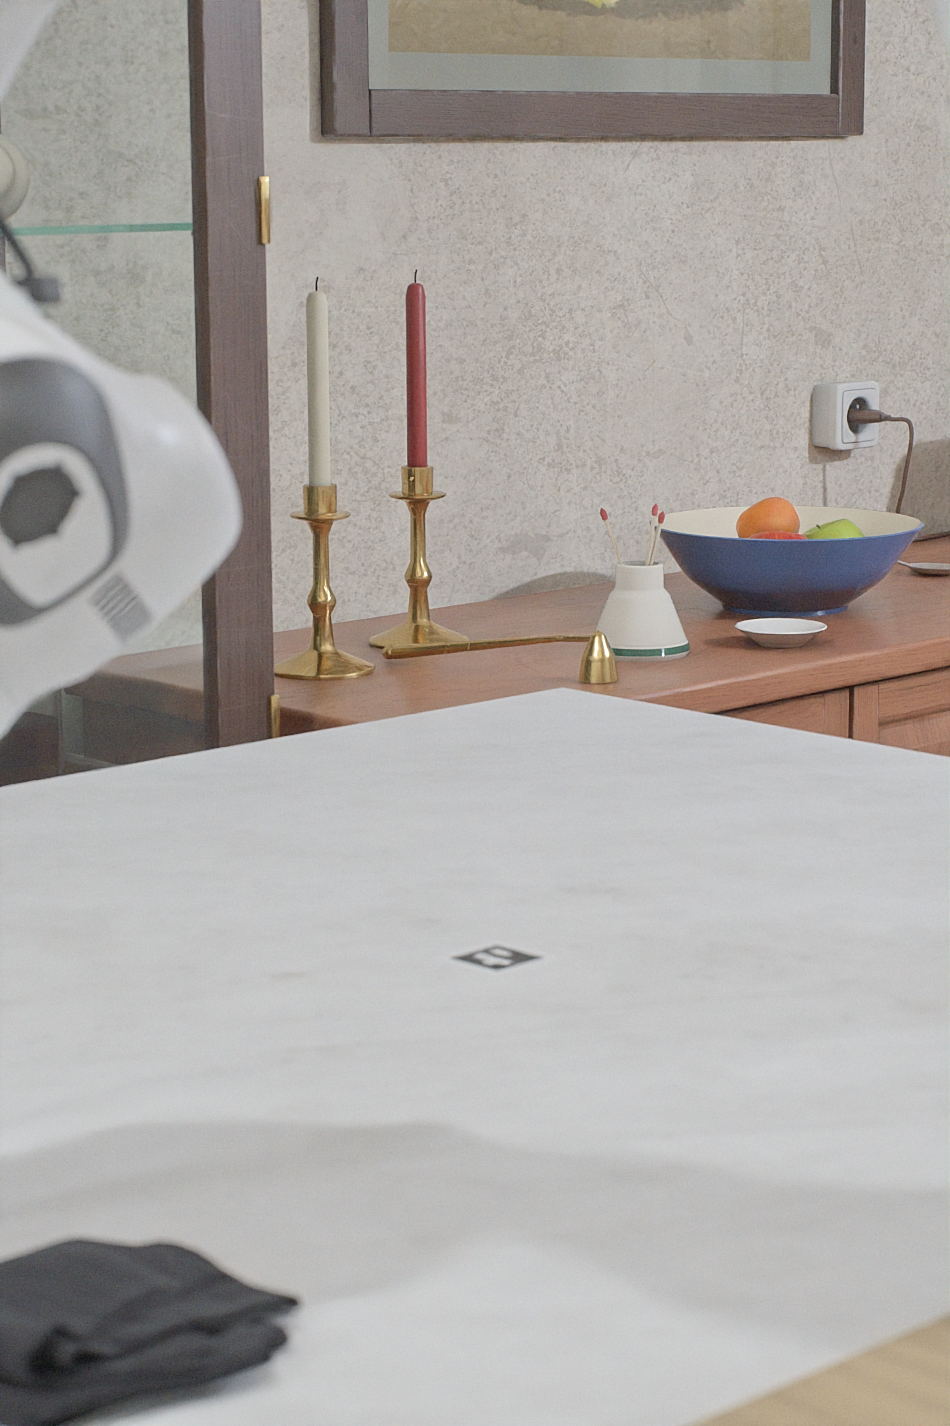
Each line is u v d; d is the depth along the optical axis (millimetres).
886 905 1646
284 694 2480
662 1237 1148
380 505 2901
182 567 1098
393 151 2853
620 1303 1082
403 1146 1254
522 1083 1338
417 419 2685
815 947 1561
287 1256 1131
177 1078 1348
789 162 3250
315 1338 1052
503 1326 1062
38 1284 1055
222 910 1645
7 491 1000
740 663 2613
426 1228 1159
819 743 2093
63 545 1029
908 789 1942
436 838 1813
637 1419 984
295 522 2828
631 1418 984
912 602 2955
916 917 1620
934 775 1985
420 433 2688
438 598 2971
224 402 2231
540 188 2994
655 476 3168
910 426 3276
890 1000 1463
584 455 3089
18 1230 1160
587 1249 1136
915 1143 1254
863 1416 956
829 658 2641
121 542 1052
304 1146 1255
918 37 3375
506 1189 1202
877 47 3328
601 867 1737
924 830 1826
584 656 2522
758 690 2573
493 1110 1300
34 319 1020
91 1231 1158
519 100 2926
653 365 3143
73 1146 1257
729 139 3179
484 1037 1407
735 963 1531
